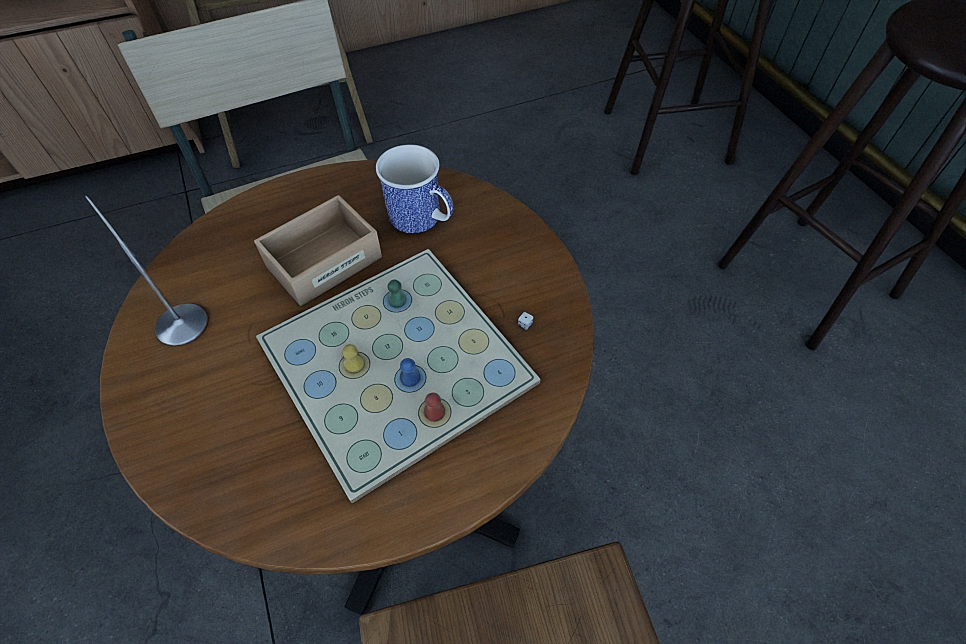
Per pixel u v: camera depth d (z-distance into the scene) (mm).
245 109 2299
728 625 1274
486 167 2106
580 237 1913
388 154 871
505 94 2349
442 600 884
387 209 895
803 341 1683
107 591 1319
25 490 1449
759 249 1880
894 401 1575
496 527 1361
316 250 892
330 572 647
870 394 1587
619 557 918
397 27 2525
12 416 1562
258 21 1192
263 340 793
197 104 1240
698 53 2098
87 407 1575
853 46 1924
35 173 1963
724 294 1779
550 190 2038
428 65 2464
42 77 1763
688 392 1592
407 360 727
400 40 2571
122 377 776
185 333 806
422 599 886
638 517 1404
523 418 740
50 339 1698
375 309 822
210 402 755
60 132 1897
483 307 838
